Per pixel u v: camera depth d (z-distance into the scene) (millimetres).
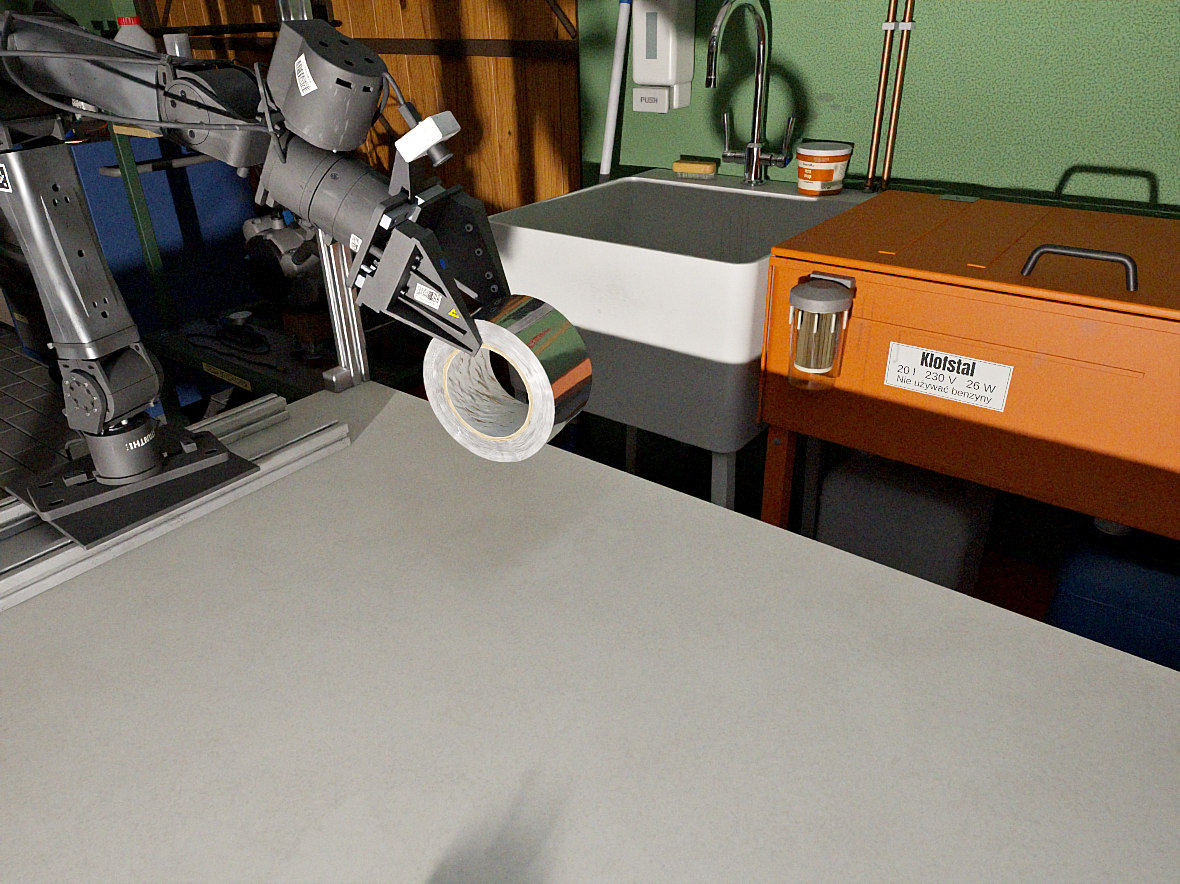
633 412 1517
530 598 770
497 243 1540
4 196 750
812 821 557
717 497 1495
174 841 556
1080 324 1018
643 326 1414
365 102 593
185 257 2474
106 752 624
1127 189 1419
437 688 673
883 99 1580
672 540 846
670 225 1854
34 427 2788
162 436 1000
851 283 1158
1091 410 1048
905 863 528
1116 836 541
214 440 965
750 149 1724
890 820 556
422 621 746
